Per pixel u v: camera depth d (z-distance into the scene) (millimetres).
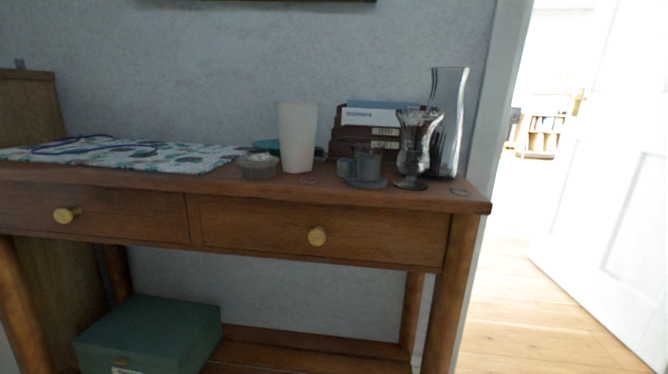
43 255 814
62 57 810
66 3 765
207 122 822
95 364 761
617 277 1289
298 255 537
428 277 894
